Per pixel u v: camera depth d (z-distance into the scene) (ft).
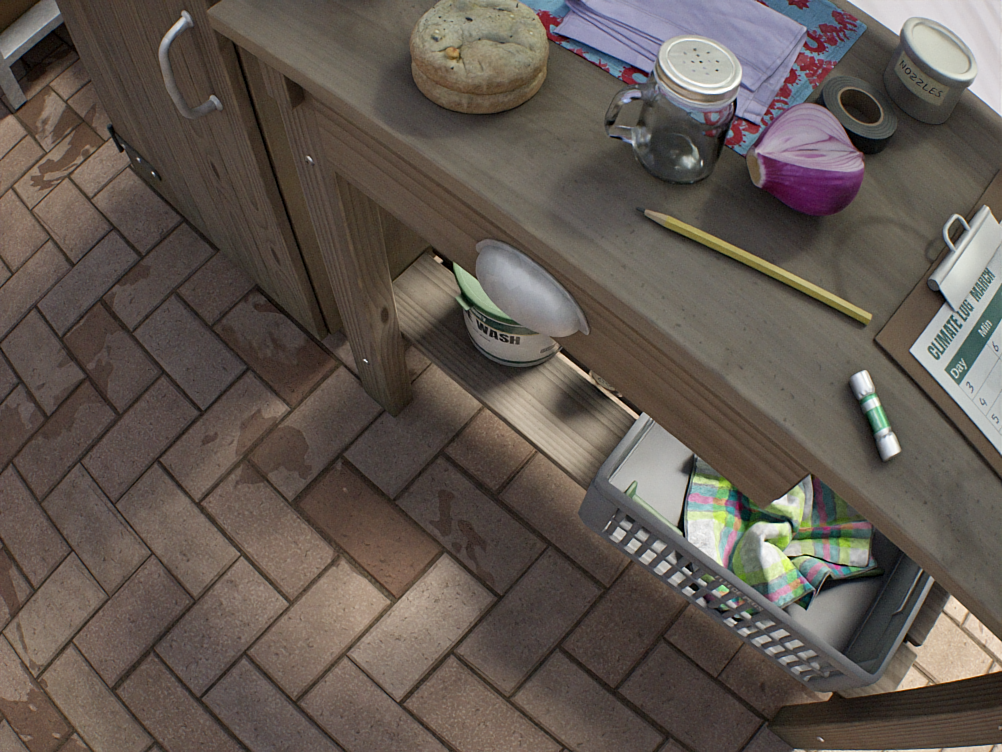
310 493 4.067
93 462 4.096
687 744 3.581
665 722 3.625
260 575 3.899
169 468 4.102
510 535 4.000
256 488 4.071
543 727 3.626
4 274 4.578
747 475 1.819
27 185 4.870
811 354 1.490
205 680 3.666
